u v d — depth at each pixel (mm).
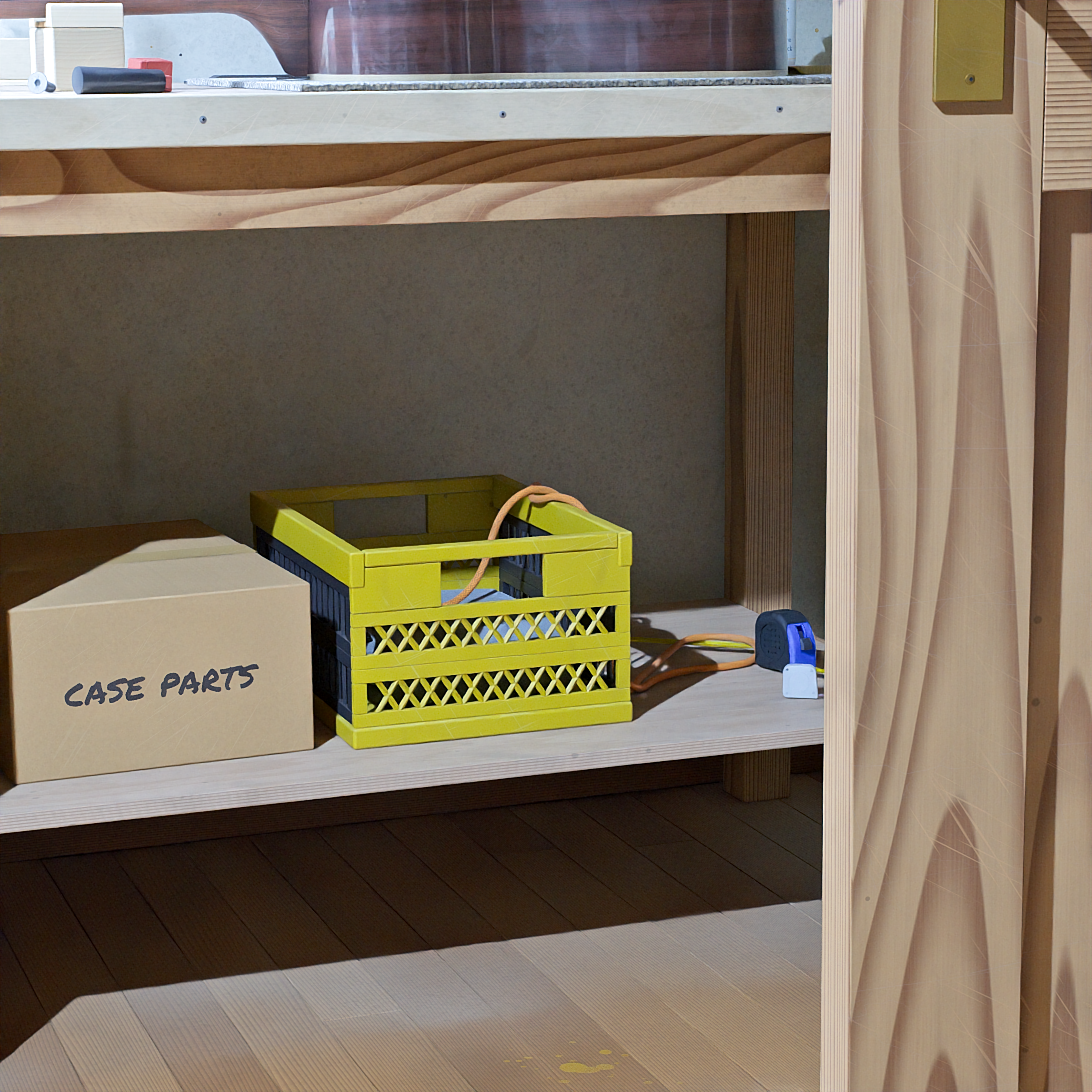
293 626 2616
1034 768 1544
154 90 2399
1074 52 1459
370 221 2469
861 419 1456
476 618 2765
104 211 2382
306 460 3179
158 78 2396
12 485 3061
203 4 2580
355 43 2556
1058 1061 1584
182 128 2346
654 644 3097
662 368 3321
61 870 3100
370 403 3195
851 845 1501
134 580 2634
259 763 2601
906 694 1495
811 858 3121
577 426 3294
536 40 2599
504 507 2909
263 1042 2562
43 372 3051
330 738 2692
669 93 2501
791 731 2708
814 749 3476
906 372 1460
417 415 3218
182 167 2399
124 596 2558
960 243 1457
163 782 2537
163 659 2569
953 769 1513
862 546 1470
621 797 3378
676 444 3345
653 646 3087
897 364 1458
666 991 2690
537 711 2707
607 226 3262
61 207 2368
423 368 3211
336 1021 2615
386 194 2470
